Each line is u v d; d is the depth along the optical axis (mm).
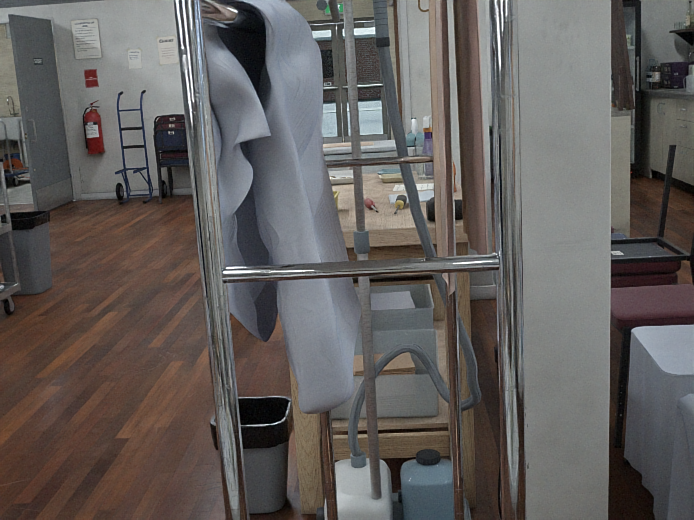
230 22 918
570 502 2183
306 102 1118
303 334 1109
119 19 9410
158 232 7461
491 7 747
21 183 12086
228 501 856
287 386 3603
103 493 2751
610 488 2586
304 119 1133
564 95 1962
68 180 9739
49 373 3944
